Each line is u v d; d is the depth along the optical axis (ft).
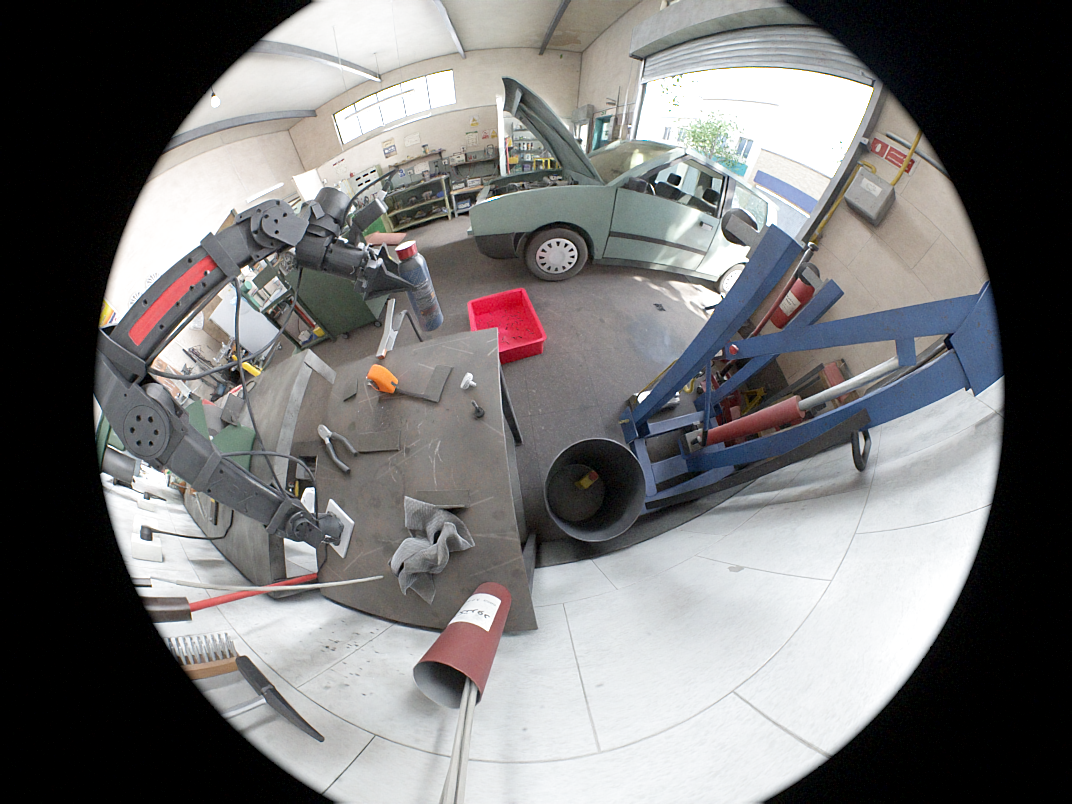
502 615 0.553
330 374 1.330
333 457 0.955
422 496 0.963
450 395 1.256
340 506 0.852
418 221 8.622
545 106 1.635
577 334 4.935
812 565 0.284
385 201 7.054
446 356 1.386
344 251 0.518
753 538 0.864
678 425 3.338
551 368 4.485
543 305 5.360
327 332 4.404
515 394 4.195
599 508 3.266
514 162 7.680
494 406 1.235
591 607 0.884
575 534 1.998
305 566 0.775
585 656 0.457
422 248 7.458
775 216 3.055
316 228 0.360
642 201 3.572
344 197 0.392
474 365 1.357
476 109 4.271
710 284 6.957
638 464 2.209
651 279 6.393
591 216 3.991
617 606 0.826
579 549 2.251
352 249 0.547
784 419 1.264
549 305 5.367
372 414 1.166
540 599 1.094
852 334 0.475
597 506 3.293
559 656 0.479
